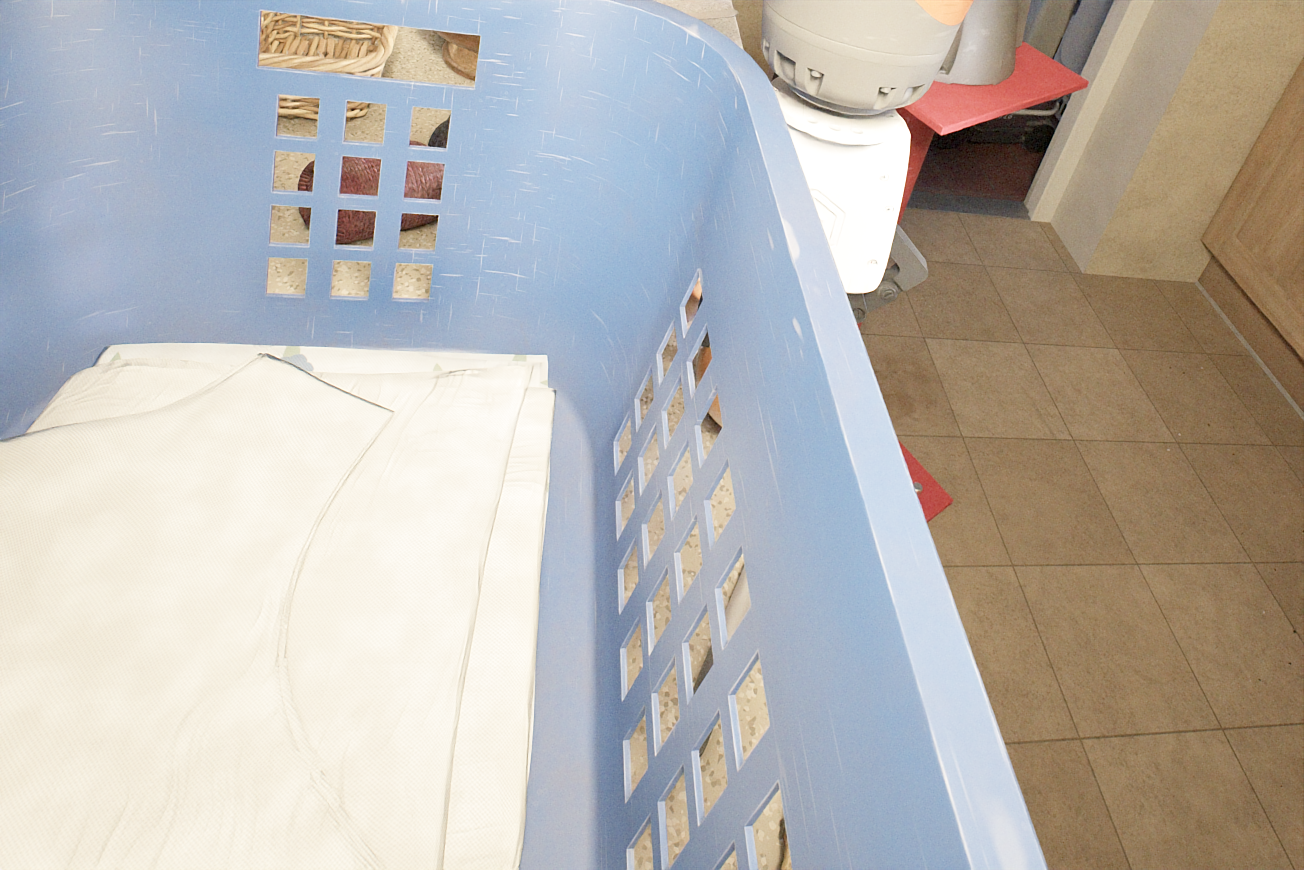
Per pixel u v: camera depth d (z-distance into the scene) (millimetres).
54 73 429
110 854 284
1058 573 1510
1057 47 3233
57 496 370
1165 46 2118
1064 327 2086
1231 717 1362
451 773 329
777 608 276
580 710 389
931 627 223
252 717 322
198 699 325
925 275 512
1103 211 2251
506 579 397
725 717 286
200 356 461
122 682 324
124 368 435
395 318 525
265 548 374
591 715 388
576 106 508
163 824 293
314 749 326
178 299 489
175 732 315
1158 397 1951
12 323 433
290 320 510
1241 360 2133
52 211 441
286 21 828
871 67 425
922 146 1245
